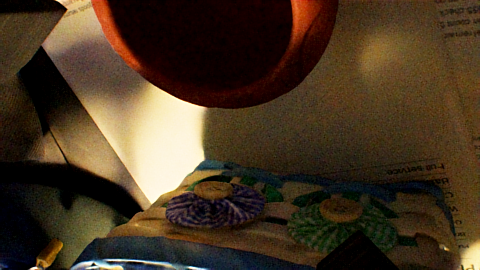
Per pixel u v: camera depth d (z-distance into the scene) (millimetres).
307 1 182
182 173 340
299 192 271
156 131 323
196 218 236
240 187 263
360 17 235
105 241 236
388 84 252
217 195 241
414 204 254
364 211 236
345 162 290
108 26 214
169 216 243
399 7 227
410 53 238
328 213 222
